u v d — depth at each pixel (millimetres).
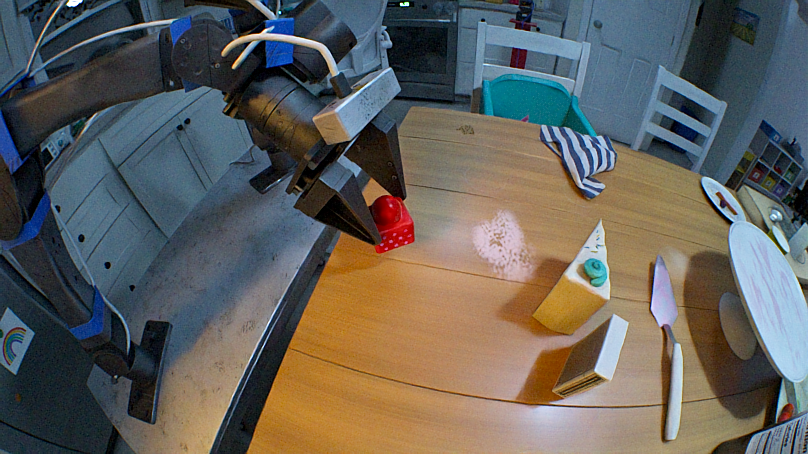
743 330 225
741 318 235
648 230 395
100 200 724
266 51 184
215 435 275
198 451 253
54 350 388
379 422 246
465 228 405
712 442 158
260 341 377
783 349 123
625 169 506
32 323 308
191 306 406
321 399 260
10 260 275
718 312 278
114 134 721
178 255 479
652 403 223
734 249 235
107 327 217
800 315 136
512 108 908
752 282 197
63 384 391
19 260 86
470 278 352
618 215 418
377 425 244
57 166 466
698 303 295
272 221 531
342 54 234
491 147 538
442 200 442
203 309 404
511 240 388
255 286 436
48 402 289
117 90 117
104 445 493
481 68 871
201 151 1279
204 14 1112
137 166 896
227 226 527
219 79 172
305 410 251
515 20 1394
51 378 341
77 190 591
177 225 1216
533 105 883
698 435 174
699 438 171
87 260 678
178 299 413
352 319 320
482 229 402
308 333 308
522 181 471
